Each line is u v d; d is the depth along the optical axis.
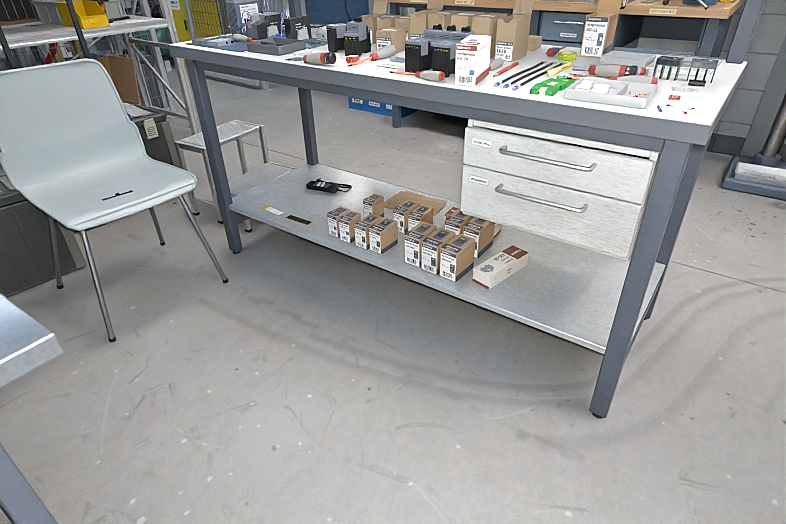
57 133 1.876
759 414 1.490
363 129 3.788
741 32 1.343
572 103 1.097
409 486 1.313
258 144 3.550
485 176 1.329
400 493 1.297
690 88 1.177
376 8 1.777
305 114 2.407
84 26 2.891
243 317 1.916
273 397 1.577
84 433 1.478
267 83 4.814
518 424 1.472
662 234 1.136
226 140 2.457
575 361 1.685
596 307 1.529
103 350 1.777
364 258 1.802
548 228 1.289
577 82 1.177
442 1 1.631
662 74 1.299
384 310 1.935
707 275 2.092
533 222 1.307
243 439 1.447
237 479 1.340
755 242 2.305
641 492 1.289
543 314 1.505
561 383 1.603
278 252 2.312
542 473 1.338
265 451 1.411
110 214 1.679
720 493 1.285
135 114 2.570
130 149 2.055
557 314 1.504
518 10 1.501
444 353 1.728
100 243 2.412
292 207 2.144
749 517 1.232
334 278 2.125
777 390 1.567
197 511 1.268
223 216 2.211
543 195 1.256
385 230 1.777
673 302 1.944
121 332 1.857
